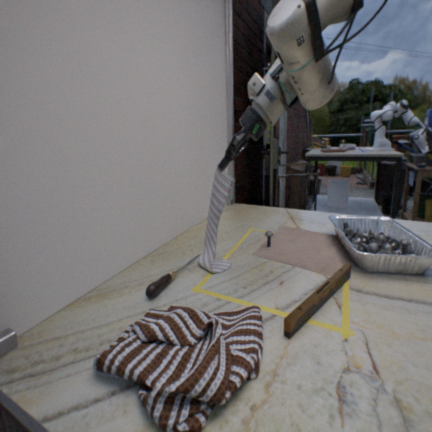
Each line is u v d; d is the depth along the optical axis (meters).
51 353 0.465
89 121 0.622
